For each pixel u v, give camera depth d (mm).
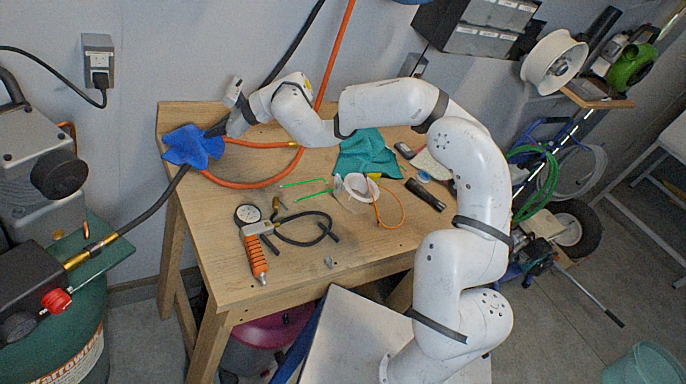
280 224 956
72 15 793
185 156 1010
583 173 3303
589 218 2560
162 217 1351
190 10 900
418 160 1378
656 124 3316
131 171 1148
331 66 1013
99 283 879
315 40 1125
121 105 985
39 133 694
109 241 814
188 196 942
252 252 864
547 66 1437
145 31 885
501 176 618
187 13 902
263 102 905
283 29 1050
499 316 640
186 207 917
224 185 993
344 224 1054
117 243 867
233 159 1082
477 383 900
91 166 1072
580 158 2955
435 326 594
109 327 1517
